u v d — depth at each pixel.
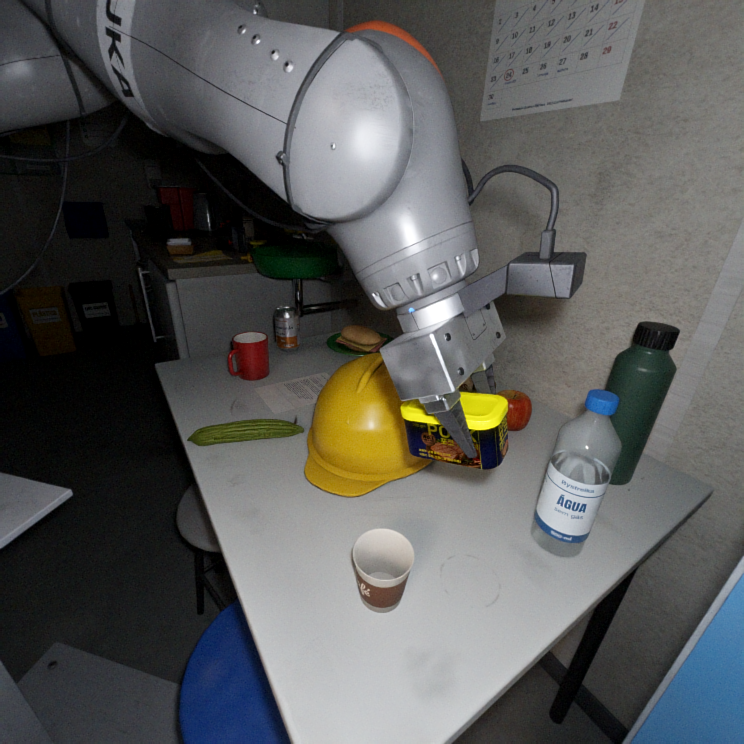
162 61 0.274
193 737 0.531
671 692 0.253
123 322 3.202
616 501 0.576
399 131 0.221
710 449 0.627
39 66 0.384
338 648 0.380
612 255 0.688
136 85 0.304
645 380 0.530
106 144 0.461
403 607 0.419
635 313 0.677
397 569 0.440
